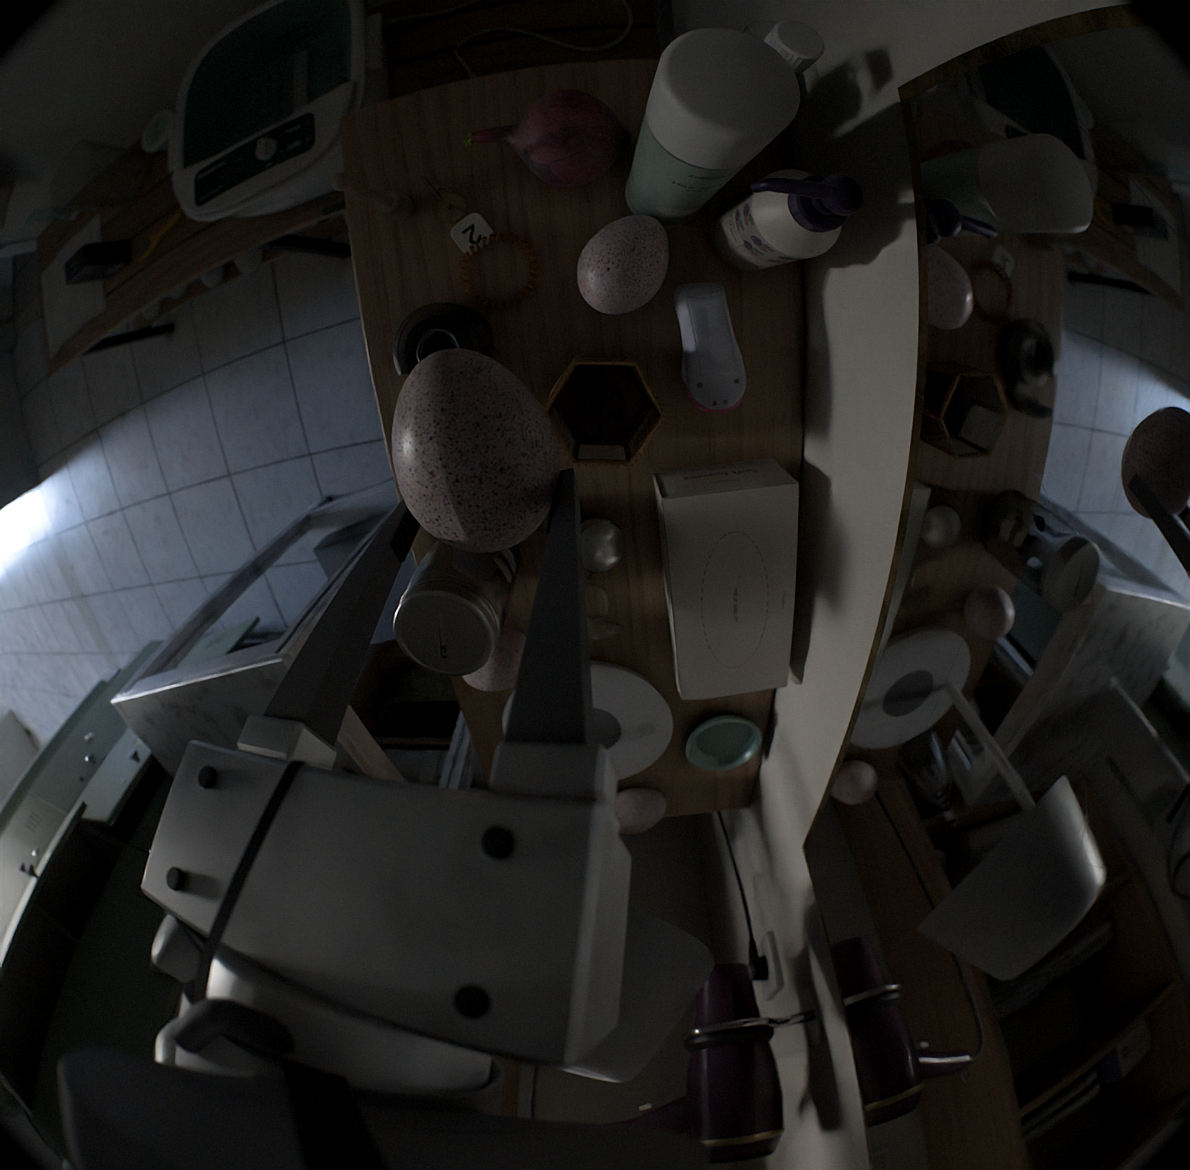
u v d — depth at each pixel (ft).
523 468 0.499
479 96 0.789
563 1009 0.187
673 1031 2.500
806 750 1.406
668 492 1.176
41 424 3.467
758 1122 0.747
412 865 0.249
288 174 1.275
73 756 2.934
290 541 3.535
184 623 2.406
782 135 0.826
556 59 1.439
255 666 1.559
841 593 1.130
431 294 1.073
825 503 1.179
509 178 0.921
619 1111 2.001
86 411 3.511
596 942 0.226
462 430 0.454
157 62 0.698
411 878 0.244
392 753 3.599
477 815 0.265
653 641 1.609
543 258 1.034
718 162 0.496
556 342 1.146
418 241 0.998
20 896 1.442
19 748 7.064
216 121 1.205
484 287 1.070
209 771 0.302
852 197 0.506
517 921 0.222
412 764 3.505
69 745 3.058
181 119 0.987
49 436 3.575
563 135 0.710
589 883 0.232
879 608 0.937
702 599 1.287
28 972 1.087
